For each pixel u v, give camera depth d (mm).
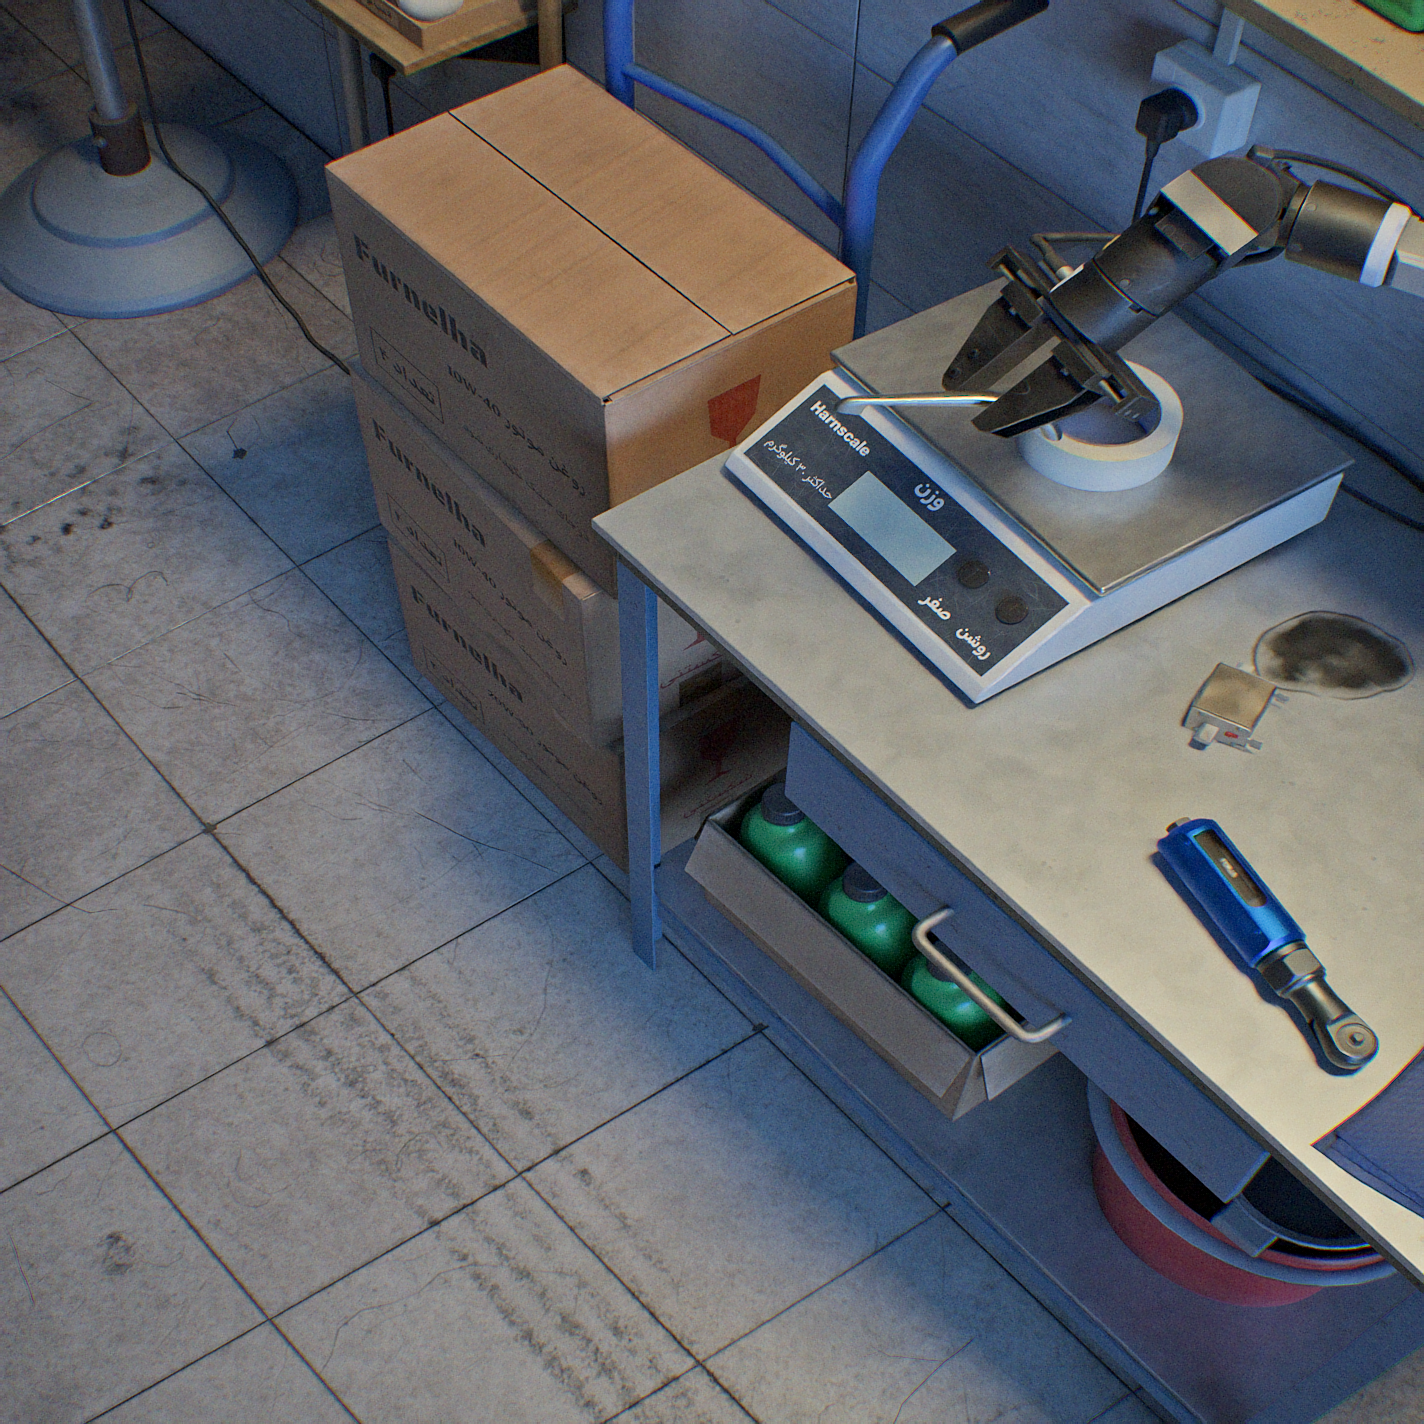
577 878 2443
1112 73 1695
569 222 1800
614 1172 2243
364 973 2371
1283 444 1598
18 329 2923
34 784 2503
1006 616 1551
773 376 1806
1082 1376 2115
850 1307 2159
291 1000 2351
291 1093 2287
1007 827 1519
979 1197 2025
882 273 2163
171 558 2694
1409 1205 1353
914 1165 2084
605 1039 2330
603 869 2450
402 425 2079
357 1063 2309
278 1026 2333
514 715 2390
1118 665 1598
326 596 2663
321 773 2517
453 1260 2183
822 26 1968
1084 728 1567
